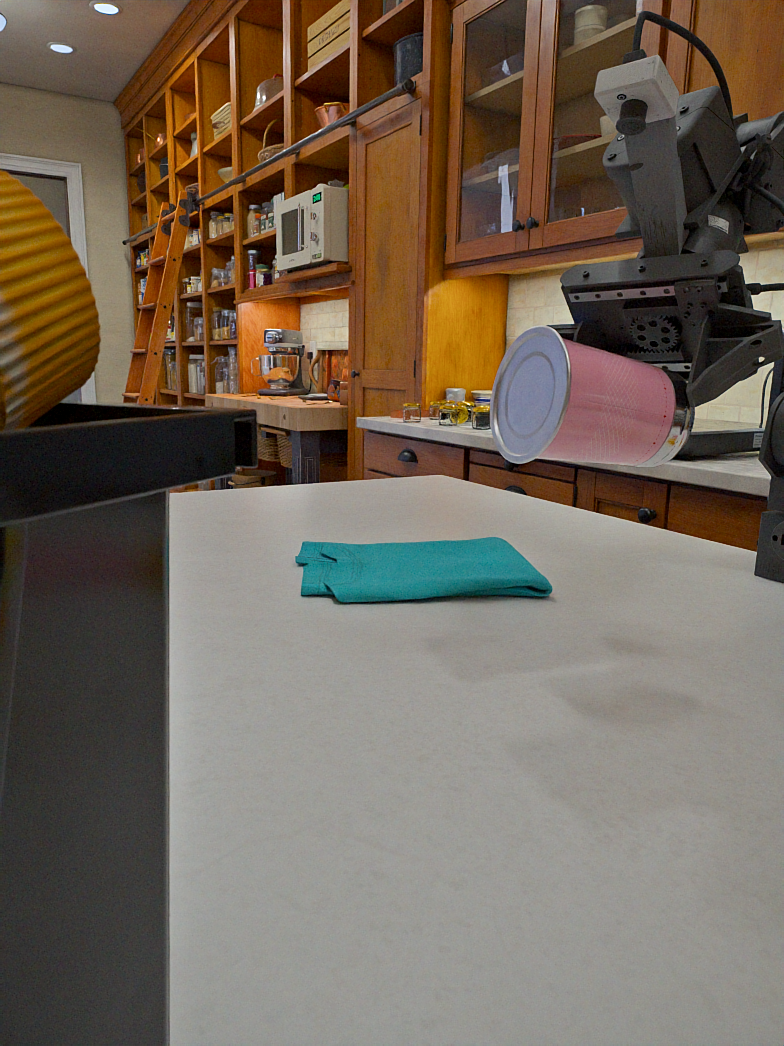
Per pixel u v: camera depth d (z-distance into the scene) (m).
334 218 3.083
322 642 0.576
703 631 0.613
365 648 0.565
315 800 0.369
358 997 0.255
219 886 0.308
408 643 0.576
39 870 0.153
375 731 0.439
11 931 0.149
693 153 0.466
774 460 0.738
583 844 0.338
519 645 0.576
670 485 1.543
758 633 0.610
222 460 0.164
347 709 0.466
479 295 2.749
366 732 0.437
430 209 2.580
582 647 0.574
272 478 4.046
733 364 0.445
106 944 0.176
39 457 0.119
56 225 0.159
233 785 0.381
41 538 0.142
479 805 0.367
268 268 4.002
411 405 2.359
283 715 0.456
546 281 2.635
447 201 2.555
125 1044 0.188
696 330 0.487
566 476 1.782
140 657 0.173
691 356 0.507
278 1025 0.244
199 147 4.471
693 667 0.539
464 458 2.123
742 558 0.849
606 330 0.523
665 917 0.294
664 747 0.425
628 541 0.922
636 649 0.572
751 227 0.535
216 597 0.680
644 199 0.477
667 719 0.459
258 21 3.891
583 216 2.050
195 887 0.307
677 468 1.483
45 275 0.155
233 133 3.995
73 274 0.161
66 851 0.160
